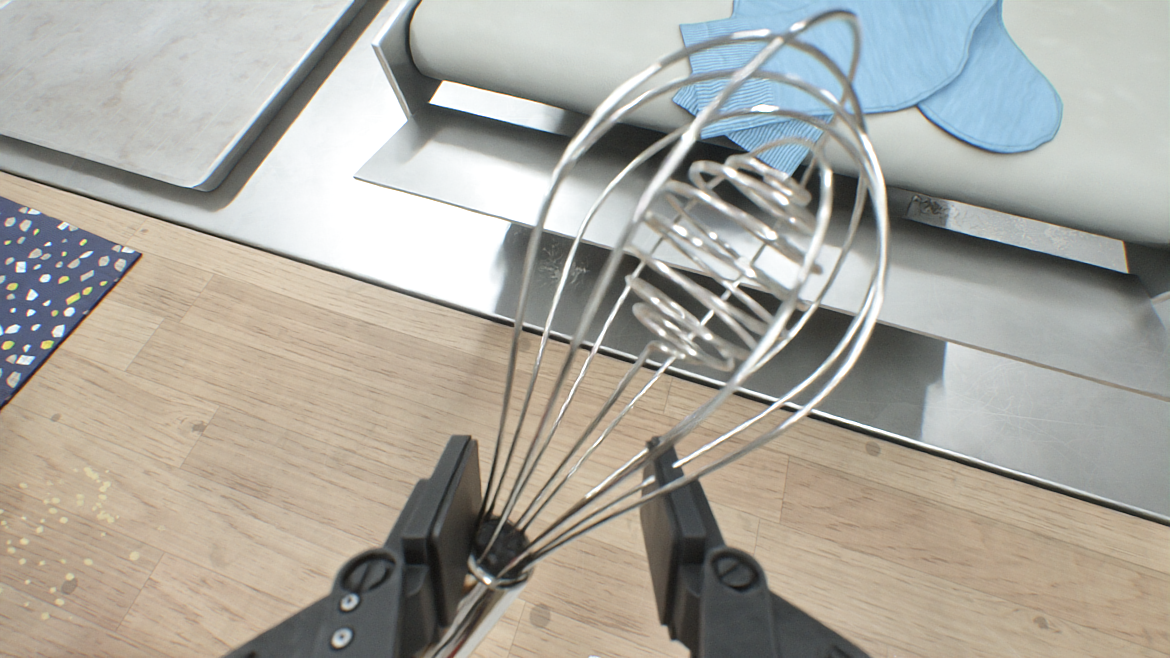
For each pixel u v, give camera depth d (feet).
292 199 1.189
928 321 0.667
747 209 0.785
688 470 0.919
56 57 1.399
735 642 0.228
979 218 1.158
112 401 0.977
